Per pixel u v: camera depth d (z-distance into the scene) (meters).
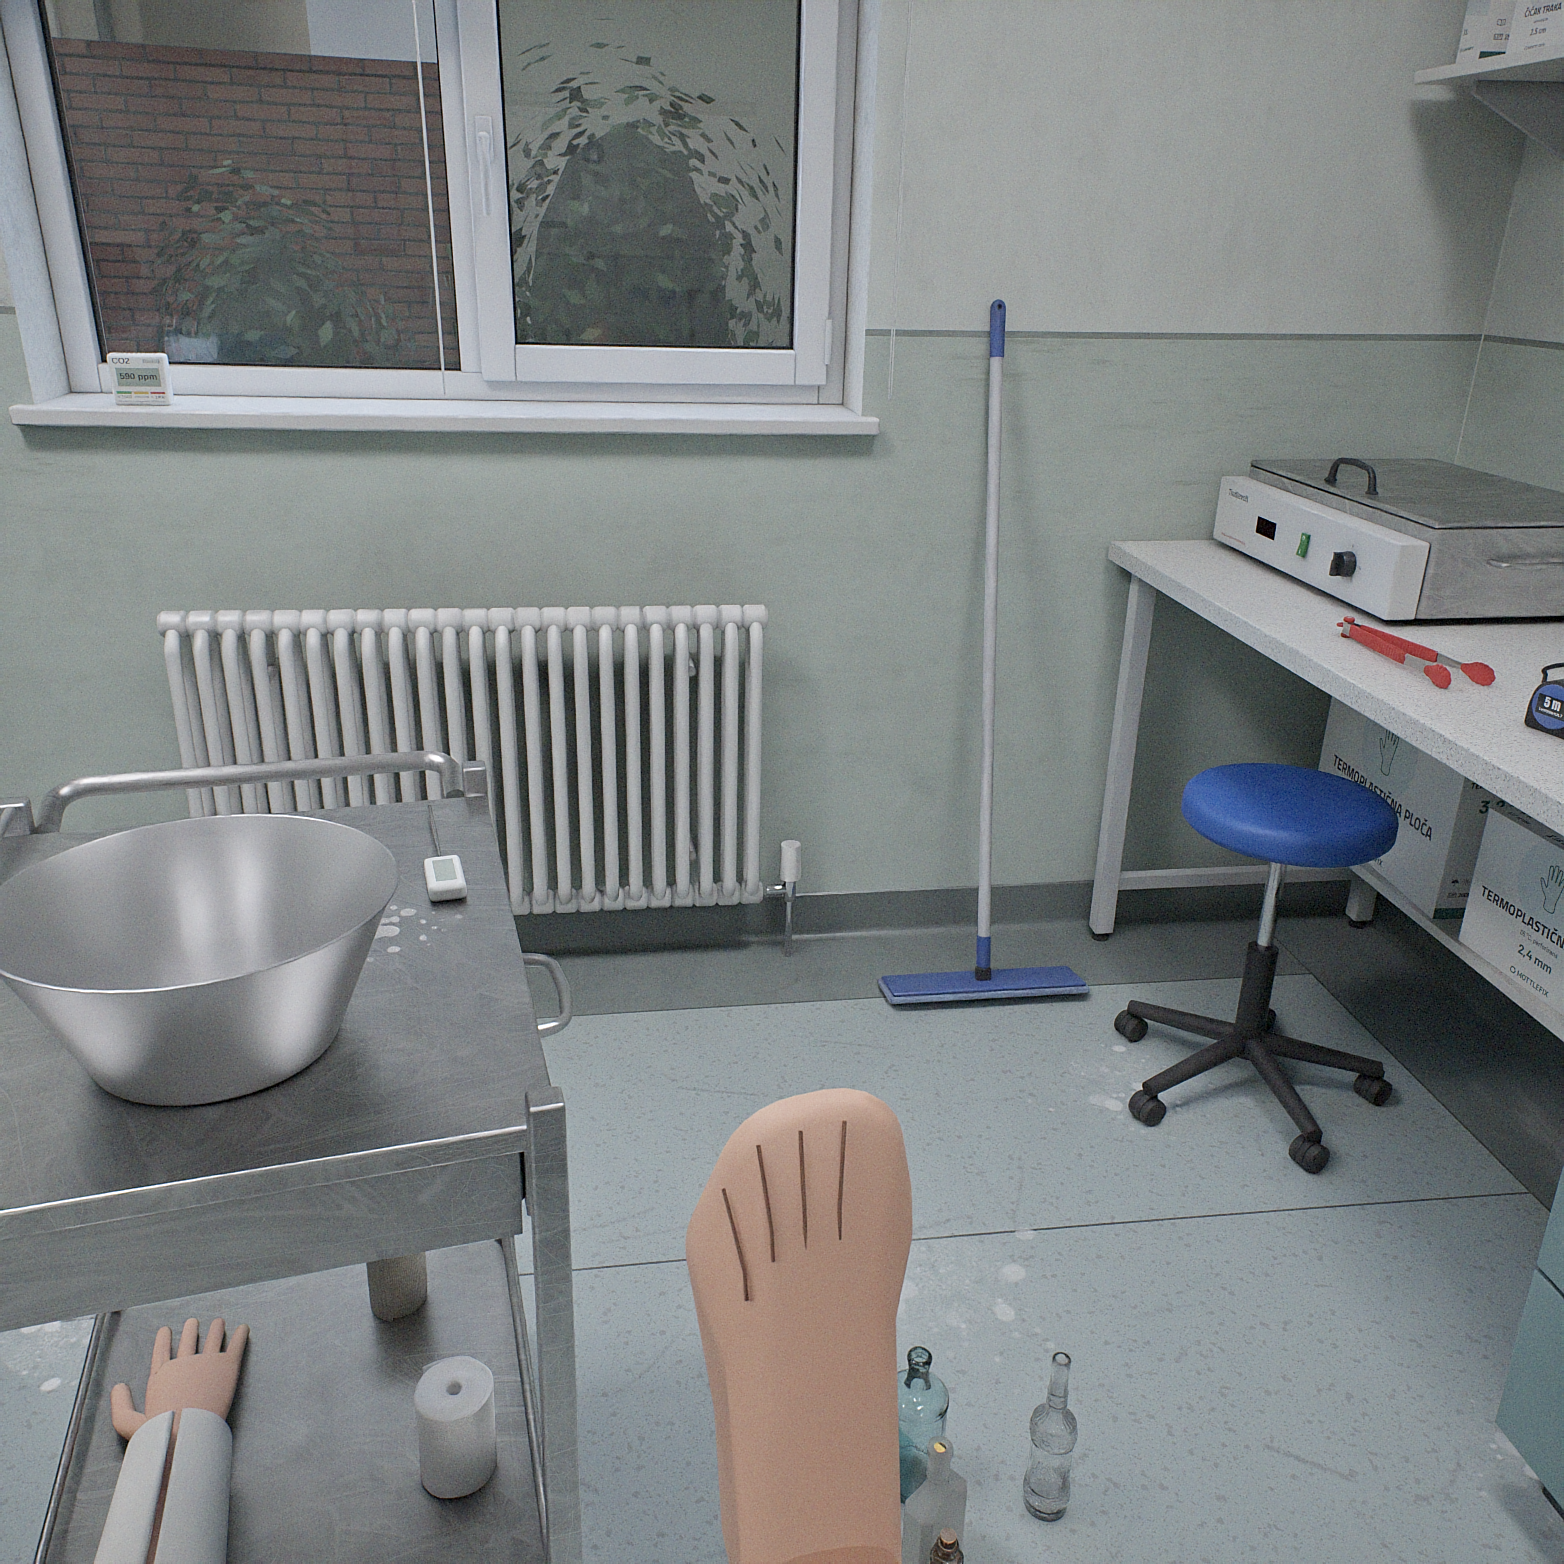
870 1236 0.507
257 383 2.474
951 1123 2.285
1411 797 2.391
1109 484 2.606
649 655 2.540
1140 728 2.813
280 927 1.047
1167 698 2.796
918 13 2.257
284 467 2.367
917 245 2.391
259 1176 0.846
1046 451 2.563
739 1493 0.501
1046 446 2.559
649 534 2.506
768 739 2.695
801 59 2.412
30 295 2.282
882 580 2.608
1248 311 2.524
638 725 2.509
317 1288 1.533
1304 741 2.884
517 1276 1.556
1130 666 2.658
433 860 1.219
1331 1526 1.601
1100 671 2.750
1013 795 2.826
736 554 2.545
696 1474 1.636
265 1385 1.408
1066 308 2.471
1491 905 2.187
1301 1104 2.222
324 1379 1.416
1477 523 2.032
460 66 2.338
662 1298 1.897
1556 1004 2.066
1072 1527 1.586
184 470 2.345
